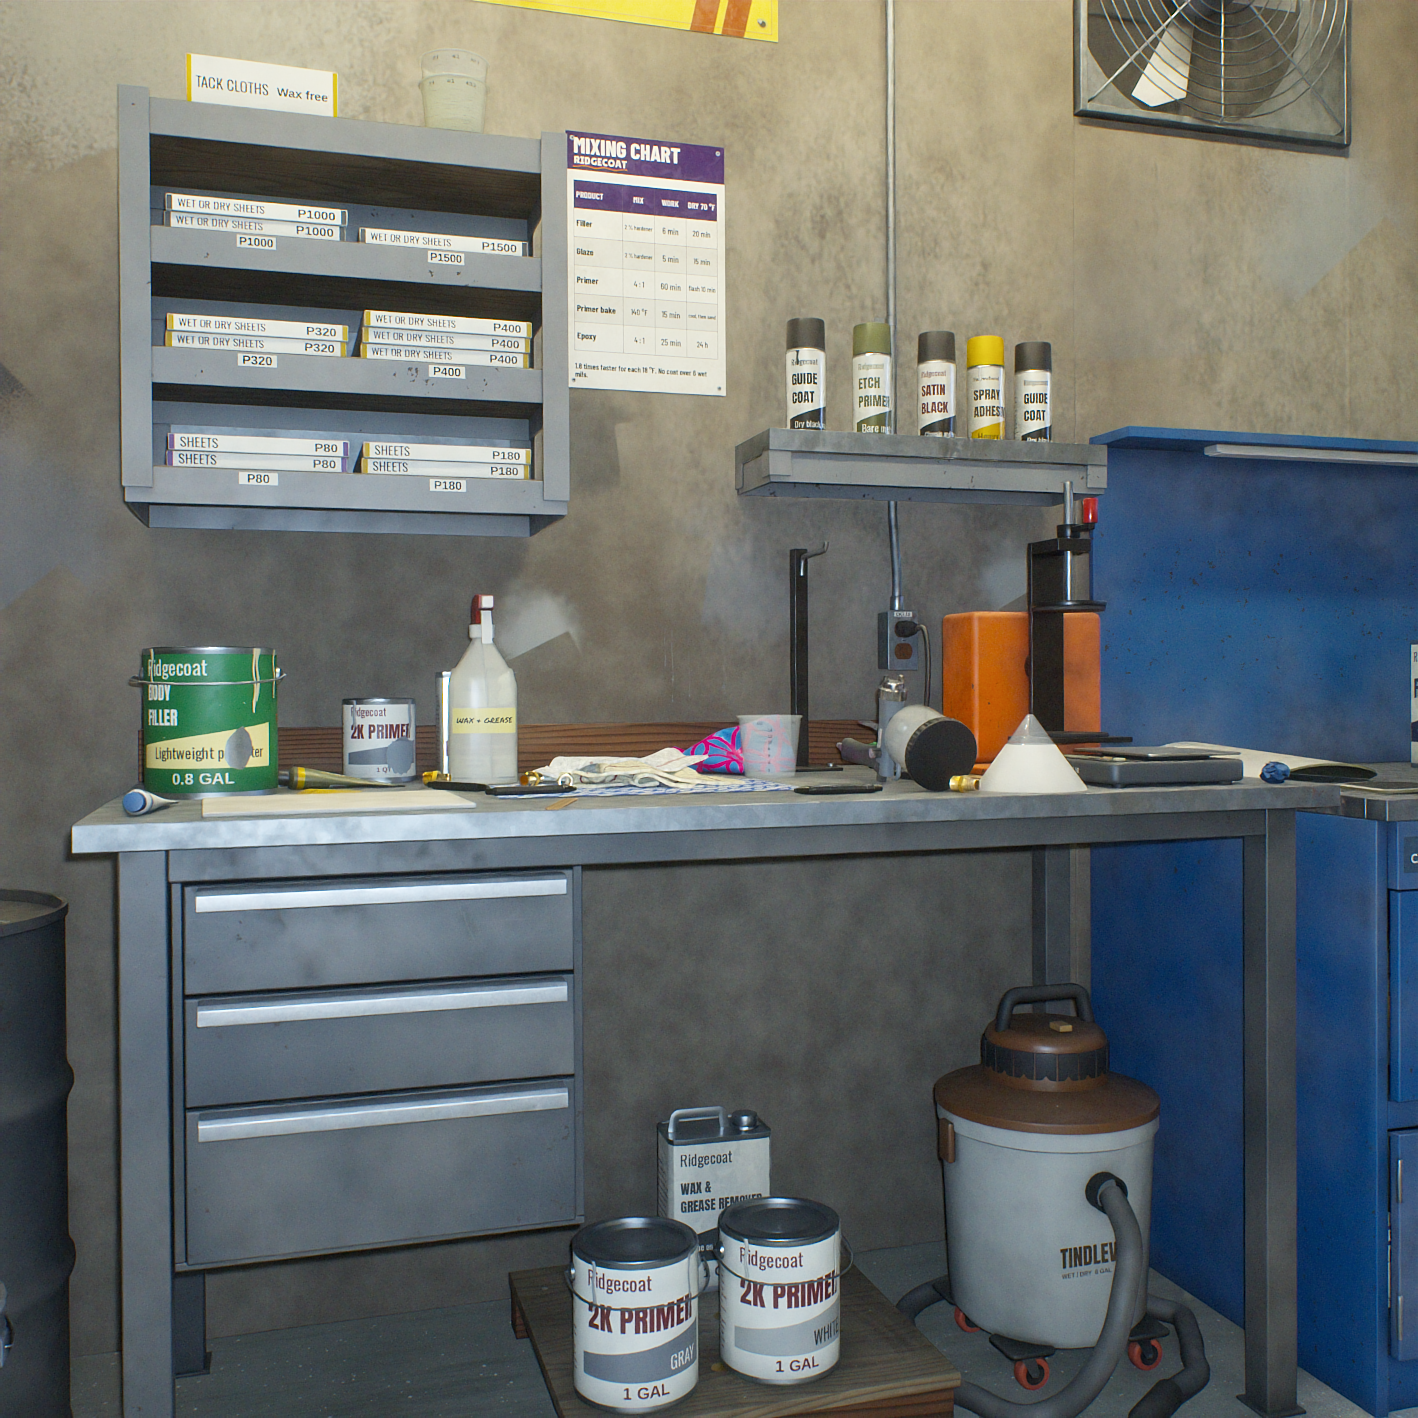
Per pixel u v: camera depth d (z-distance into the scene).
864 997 2.520
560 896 1.647
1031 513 2.612
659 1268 1.817
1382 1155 1.937
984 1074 2.135
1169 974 2.386
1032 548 2.262
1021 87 2.599
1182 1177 2.356
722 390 2.431
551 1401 2.001
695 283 2.415
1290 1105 1.952
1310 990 2.057
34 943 1.796
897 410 2.531
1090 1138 1.979
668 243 2.401
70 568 2.130
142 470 1.858
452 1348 2.163
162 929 1.519
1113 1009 2.549
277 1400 2.008
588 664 2.367
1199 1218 2.313
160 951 1.518
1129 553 2.623
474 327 1.991
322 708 2.240
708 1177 2.173
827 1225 1.931
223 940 1.537
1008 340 2.595
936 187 2.550
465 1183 1.617
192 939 1.528
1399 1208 1.925
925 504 2.548
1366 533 2.781
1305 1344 2.074
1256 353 2.755
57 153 2.121
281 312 2.206
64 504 2.127
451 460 1.985
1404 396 2.861
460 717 2.015
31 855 2.117
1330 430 2.808
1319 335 2.799
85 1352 2.145
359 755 2.080
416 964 1.599
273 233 1.915
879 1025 2.529
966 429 2.571
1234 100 2.830
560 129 2.346
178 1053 1.541
